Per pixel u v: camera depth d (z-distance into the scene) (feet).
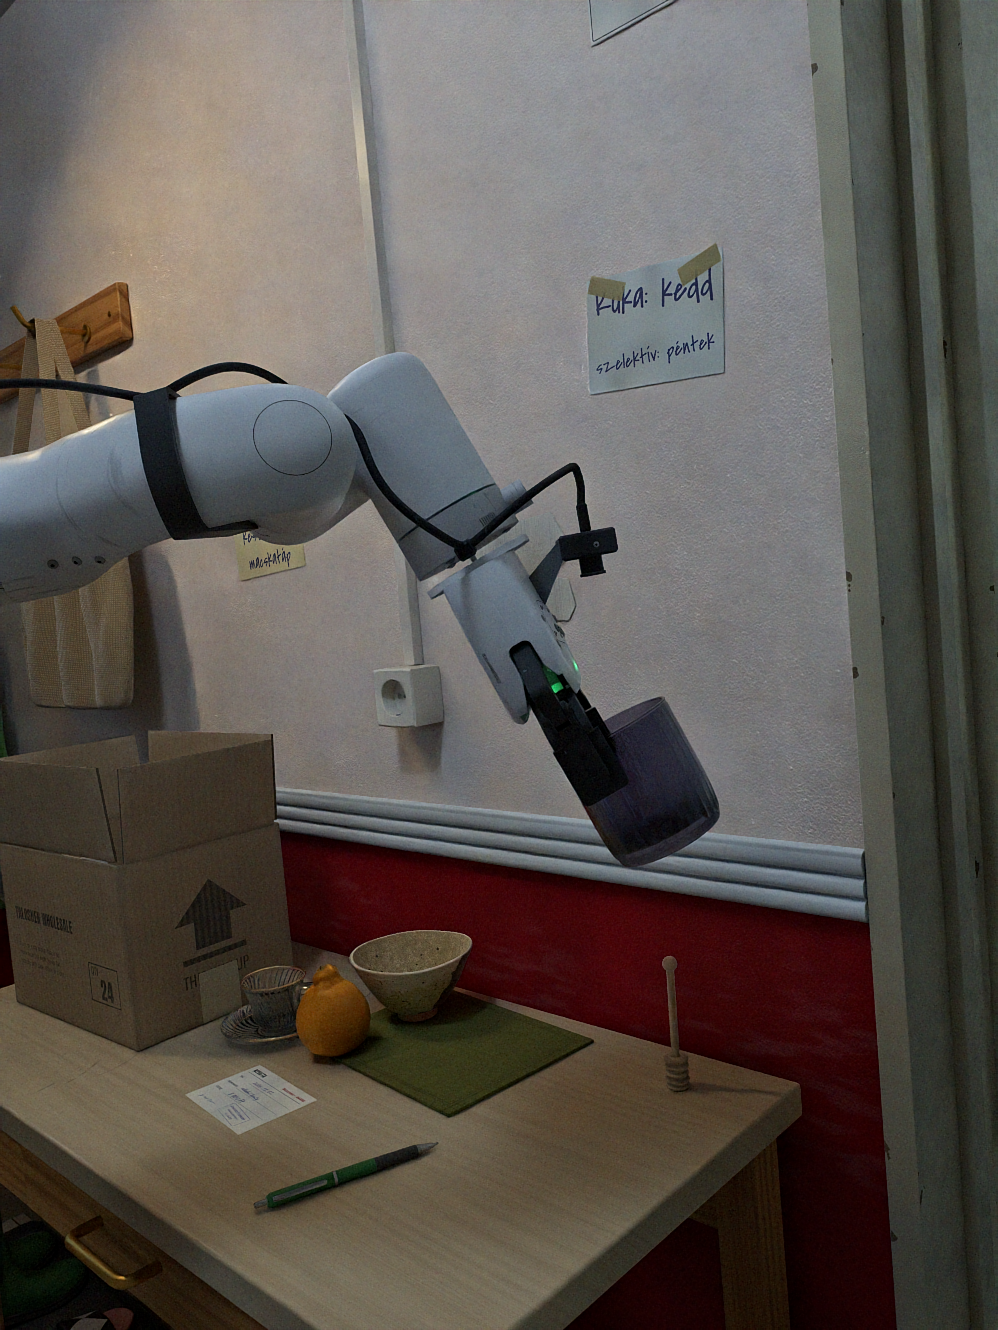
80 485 1.825
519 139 3.165
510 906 3.540
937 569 2.686
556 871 3.326
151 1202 2.457
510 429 3.313
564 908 3.369
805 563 2.665
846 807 2.658
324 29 3.727
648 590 3.011
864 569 2.533
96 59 4.850
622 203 2.934
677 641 2.960
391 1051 3.151
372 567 3.856
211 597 4.649
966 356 2.847
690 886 2.971
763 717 2.795
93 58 4.868
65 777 3.402
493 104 3.221
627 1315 3.365
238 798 3.640
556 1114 2.703
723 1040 2.994
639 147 2.876
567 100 3.027
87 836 3.388
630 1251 2.194
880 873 2.586
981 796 2.948
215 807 3.569
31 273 5.551
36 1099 3.064
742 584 2.797
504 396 3.316
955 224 2.832
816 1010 2.778
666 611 2.975
